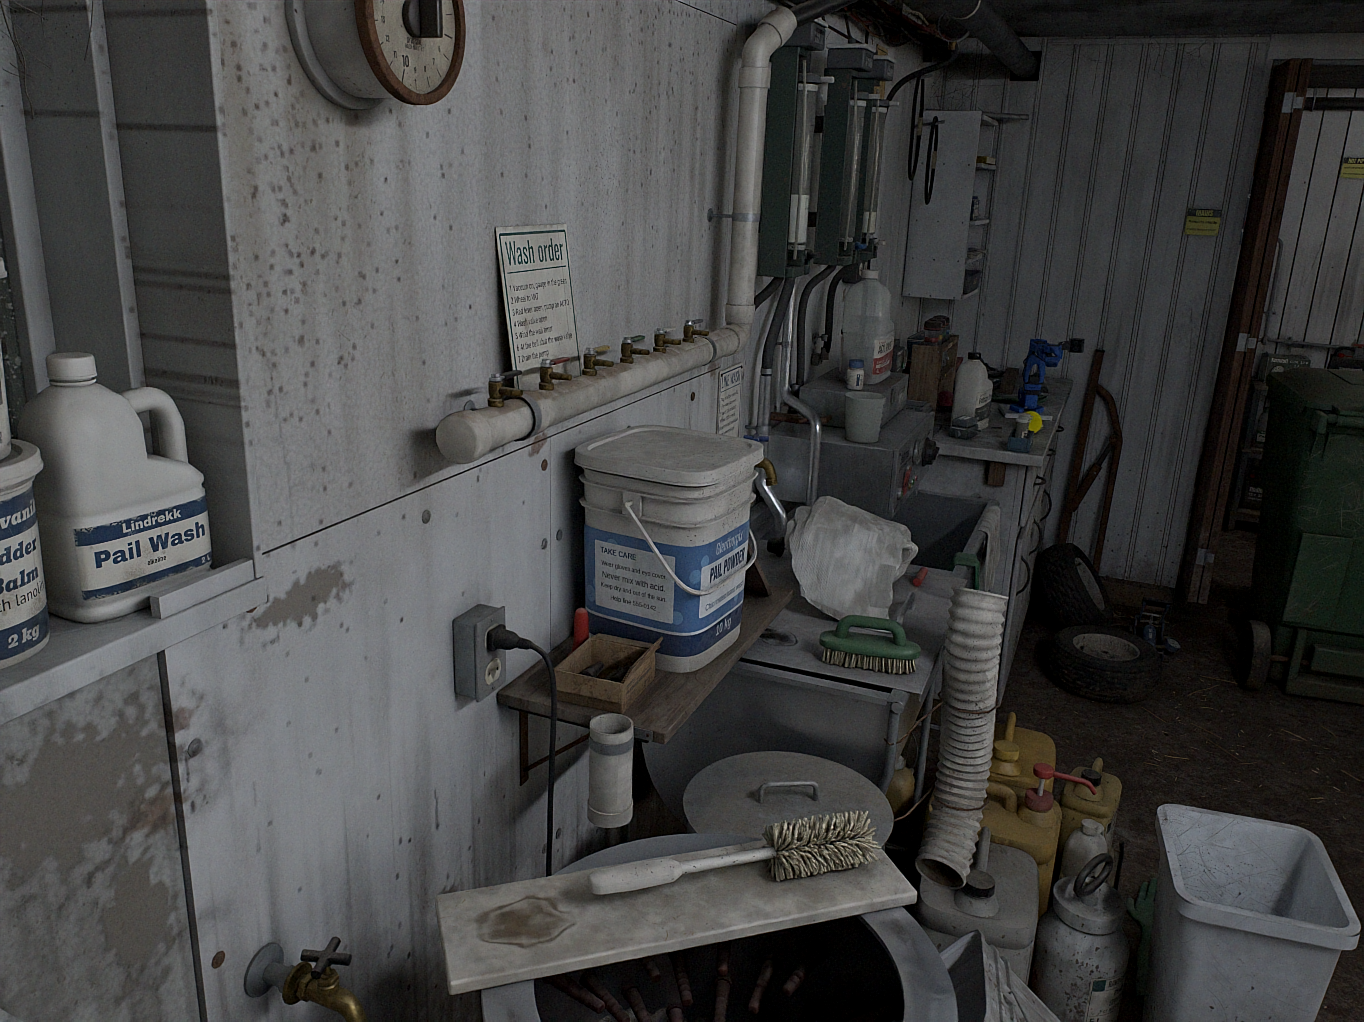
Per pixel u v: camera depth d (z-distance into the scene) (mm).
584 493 1737
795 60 2155
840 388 2740
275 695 1179
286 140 1075
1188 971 1884
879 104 2818
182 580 1071
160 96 1006
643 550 1677
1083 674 3665
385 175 1222
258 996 1220
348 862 1349
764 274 2295
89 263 1073
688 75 1961
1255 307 3807
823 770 1814
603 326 1790
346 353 1205
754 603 2011
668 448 1746
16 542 899
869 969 1353
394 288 1267
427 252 1315
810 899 1264
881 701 1801
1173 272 4099
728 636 1807
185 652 1050
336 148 1142
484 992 1127
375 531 1301
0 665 905
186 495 1058
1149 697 3737
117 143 1039
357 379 1229
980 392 3277
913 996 1144
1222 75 3872
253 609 1127
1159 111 3979
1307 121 5313
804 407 2582
